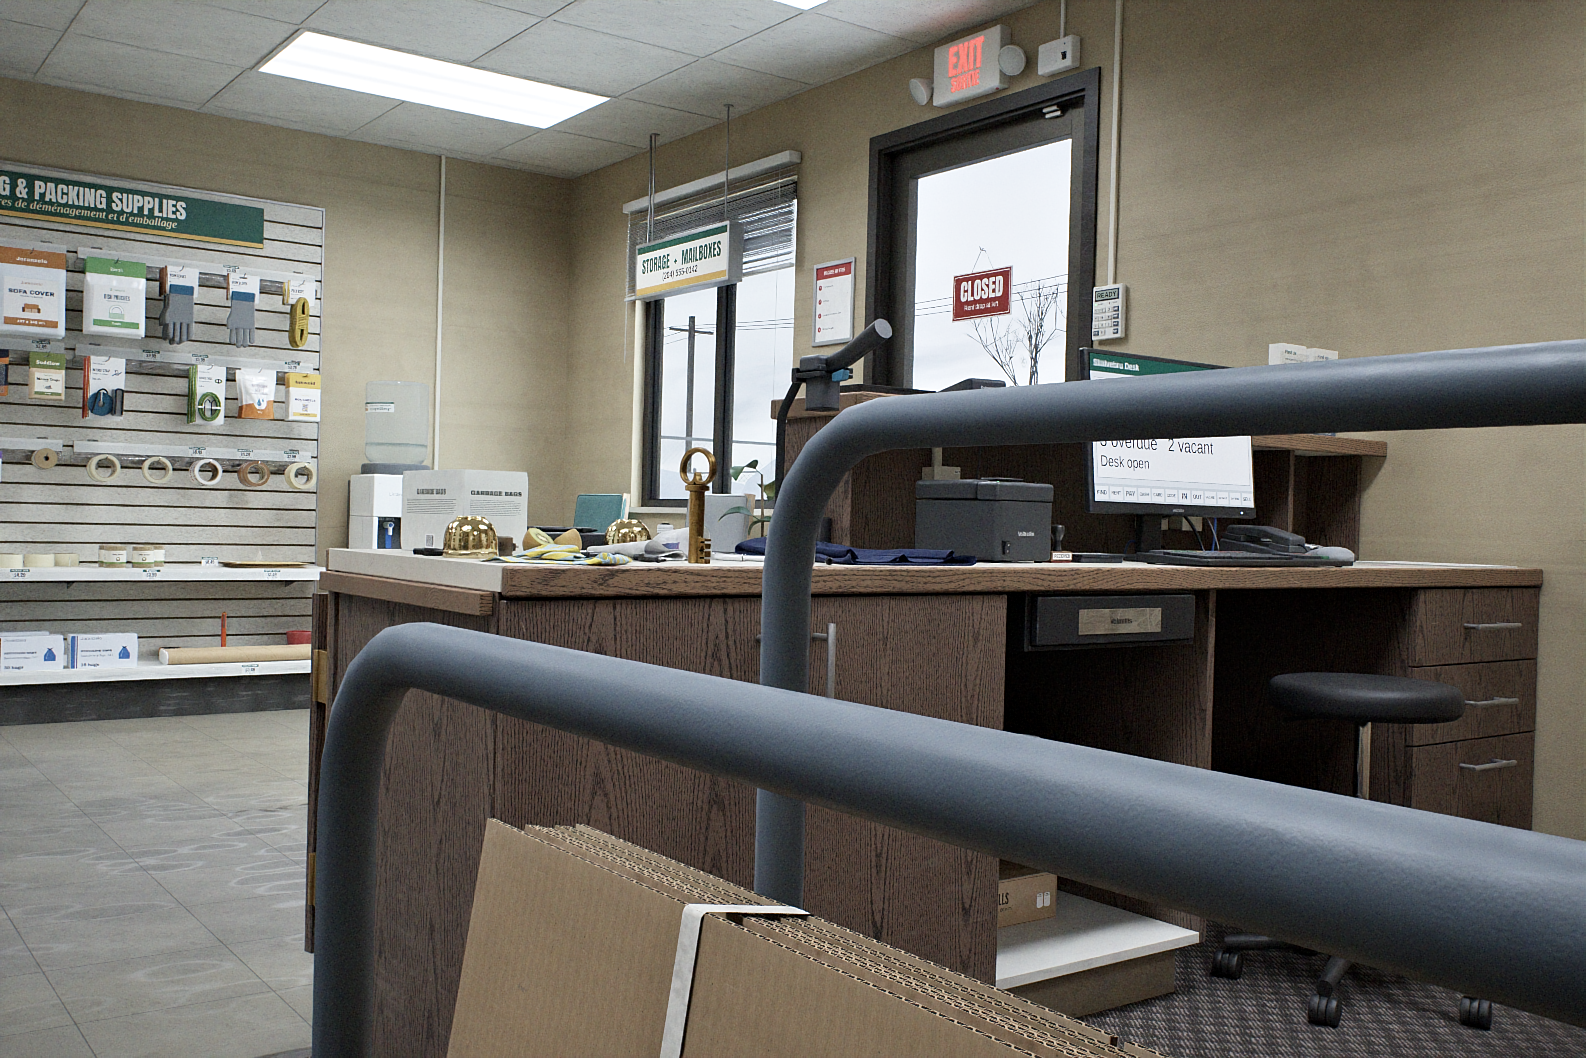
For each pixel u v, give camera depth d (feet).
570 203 22.693
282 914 9.480
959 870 7.030
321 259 20.338
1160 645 8.502
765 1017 1.570
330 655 7.193
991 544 7.815
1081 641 7.498
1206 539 11.087
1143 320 13.366
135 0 15.166
